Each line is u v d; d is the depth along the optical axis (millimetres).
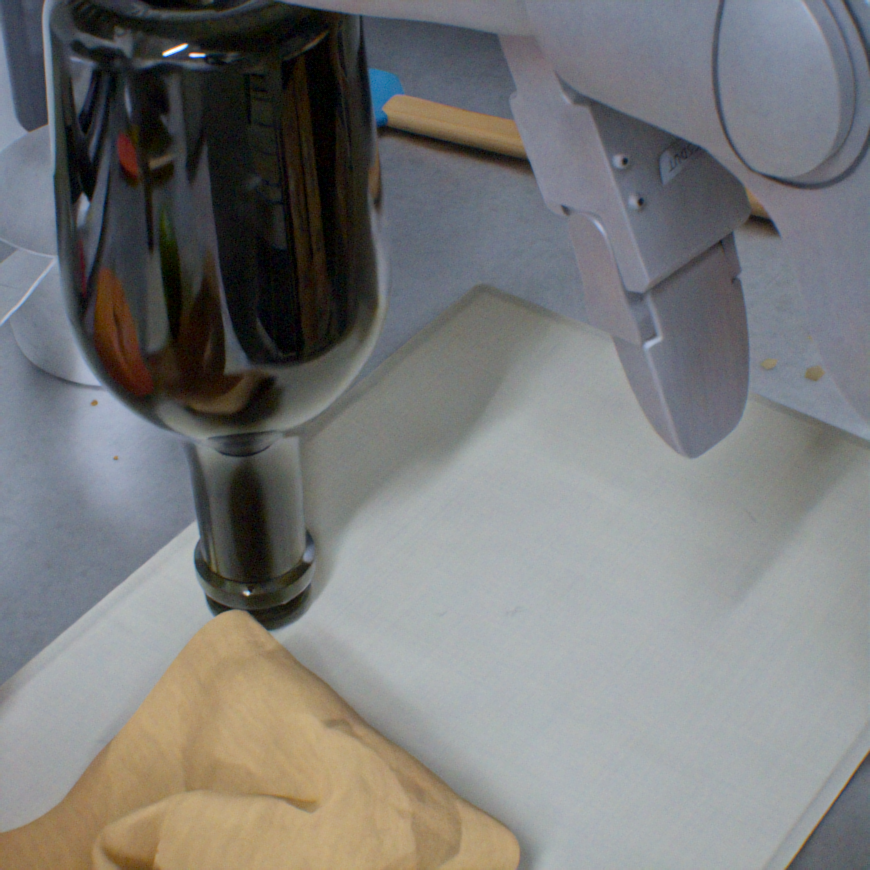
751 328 599
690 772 461
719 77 247
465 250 636
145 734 445
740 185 328
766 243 634
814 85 238
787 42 237
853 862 439
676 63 252
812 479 541
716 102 250
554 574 516
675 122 265
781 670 485
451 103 711
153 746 442
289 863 392
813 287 264
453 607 508
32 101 609
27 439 569
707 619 500
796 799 453
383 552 525
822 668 485
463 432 562
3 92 621
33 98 608
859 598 504
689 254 325
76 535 536
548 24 271
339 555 524
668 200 320
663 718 475
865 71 237
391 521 534
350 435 563
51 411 579
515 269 627
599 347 591
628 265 323
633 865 440
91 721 481
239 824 391
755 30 239
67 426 573
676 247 323
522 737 472
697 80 251
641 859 441
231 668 427
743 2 238
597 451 554
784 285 616
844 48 236
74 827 448
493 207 656
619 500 537
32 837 451
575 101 310
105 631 505
